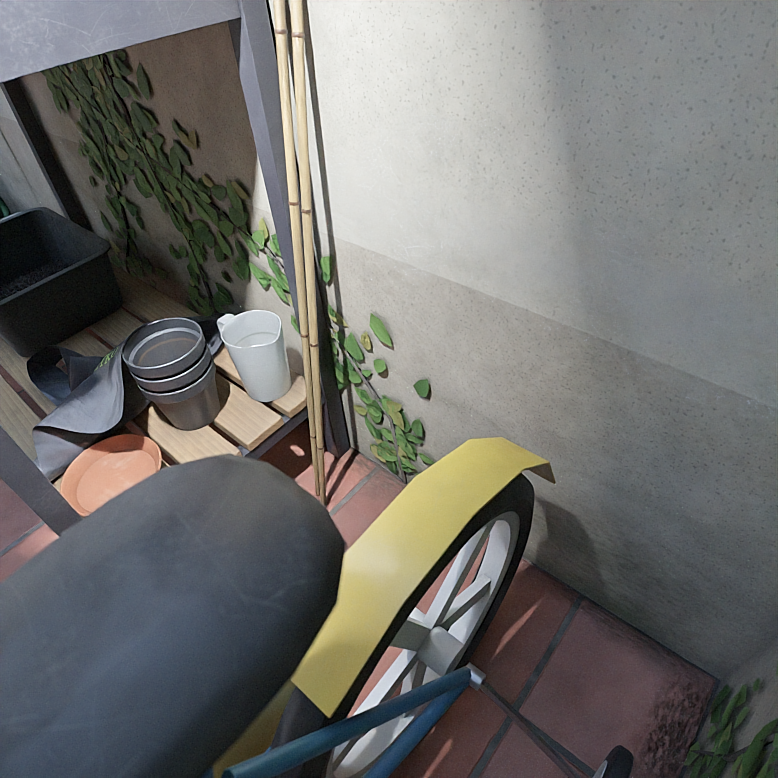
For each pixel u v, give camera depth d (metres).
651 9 0.310
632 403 0.500
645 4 0.311
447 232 0.528
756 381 0.406
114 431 0.776
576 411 0.556
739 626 0.580
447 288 0.575
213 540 0.200
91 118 0.891
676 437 0.489
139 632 0.175
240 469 0.229
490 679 0.687
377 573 0.362
